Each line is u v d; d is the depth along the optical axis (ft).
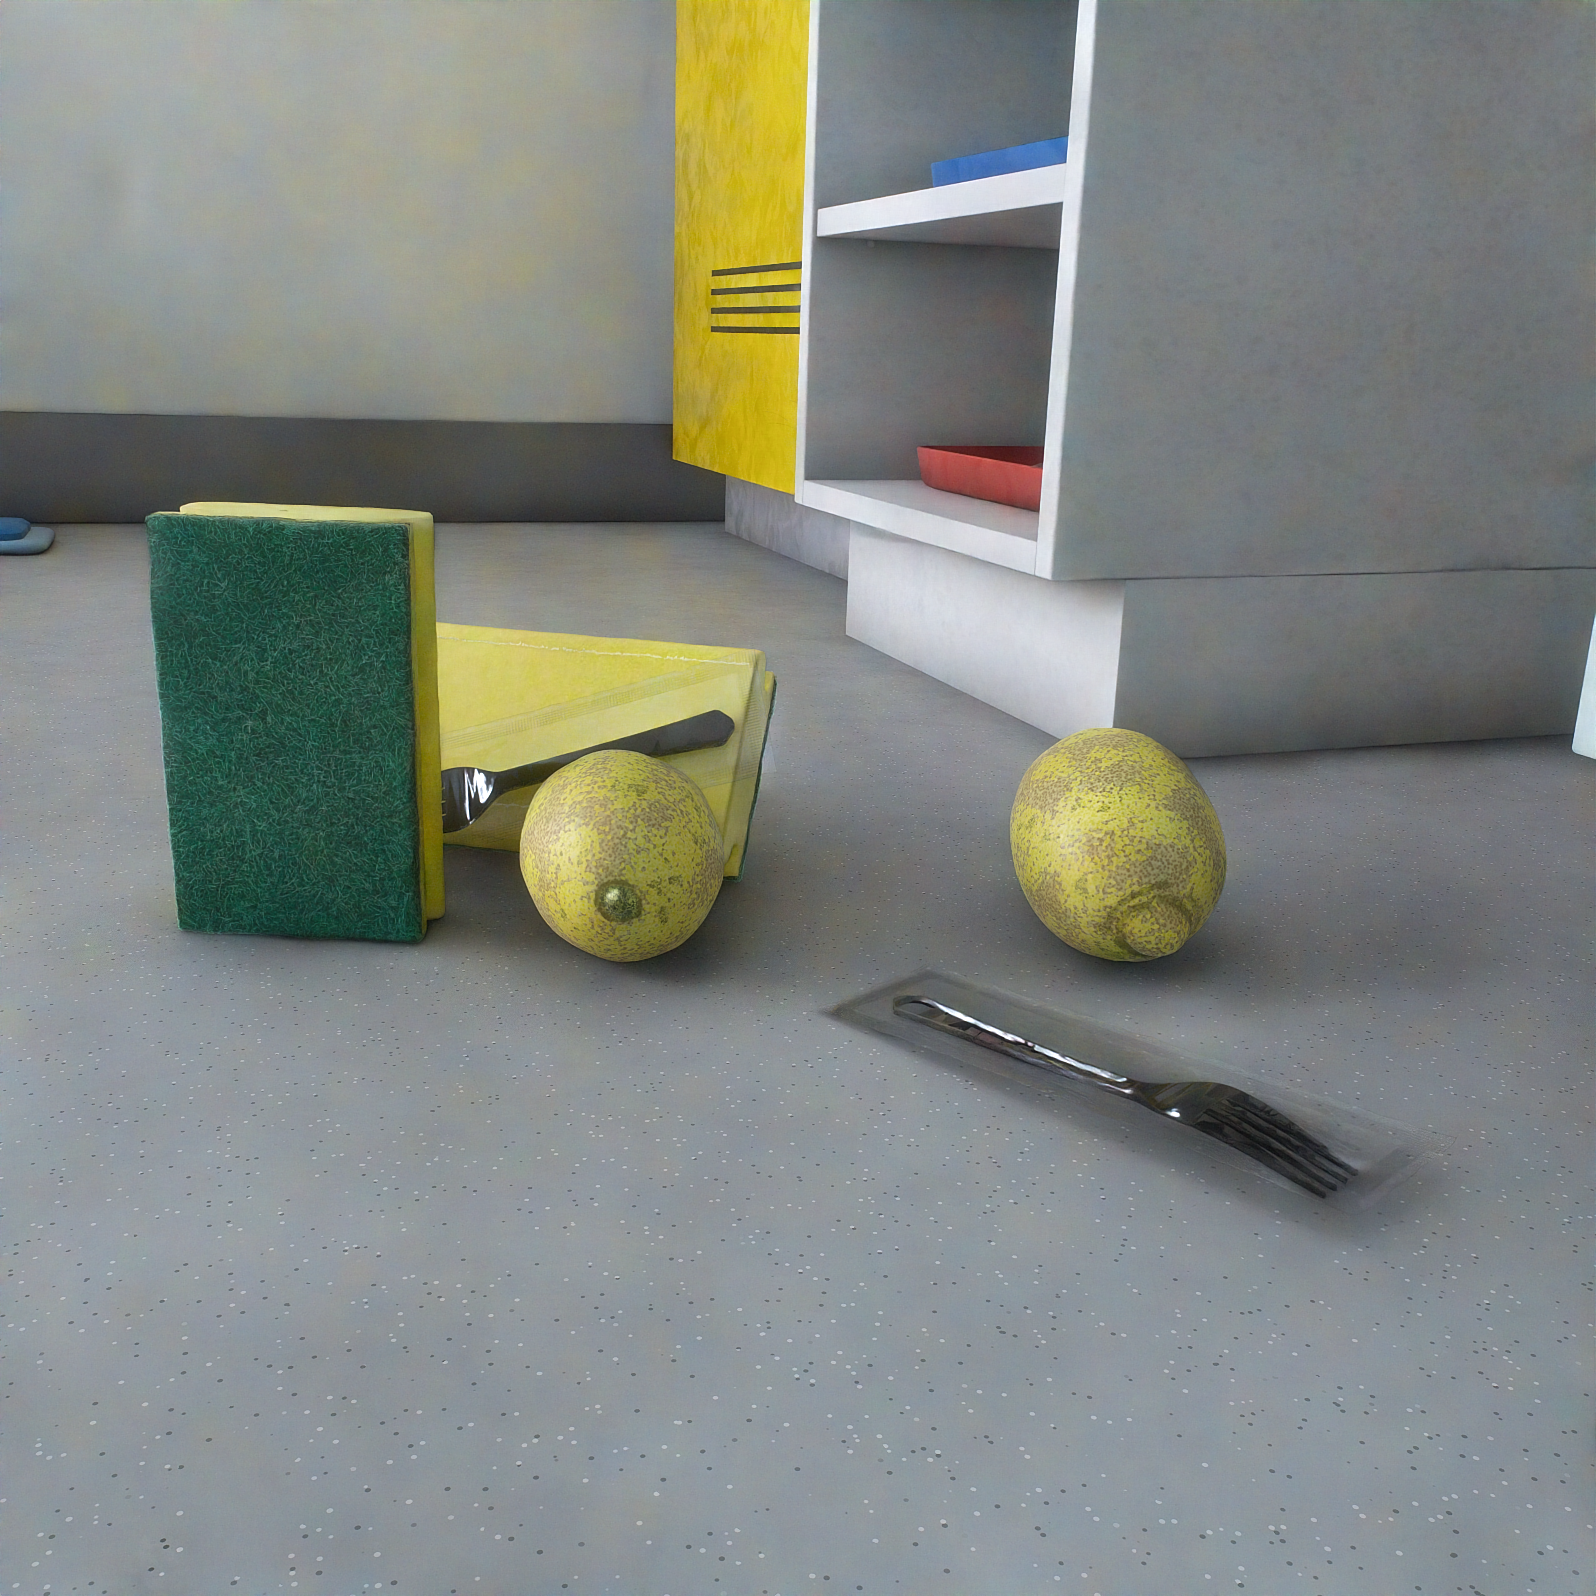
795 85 4.479
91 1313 1.182
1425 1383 1.151
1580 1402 1.138
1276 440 2.767
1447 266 2.785
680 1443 1.061
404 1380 1.116
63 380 5.511
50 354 5.477
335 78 5.535
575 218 5.916
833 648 3.825
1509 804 2.657
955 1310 1.215
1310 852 2.366
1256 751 2.936
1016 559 2.808
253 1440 1.053
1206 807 1.860
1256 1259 1.298
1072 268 2.563
